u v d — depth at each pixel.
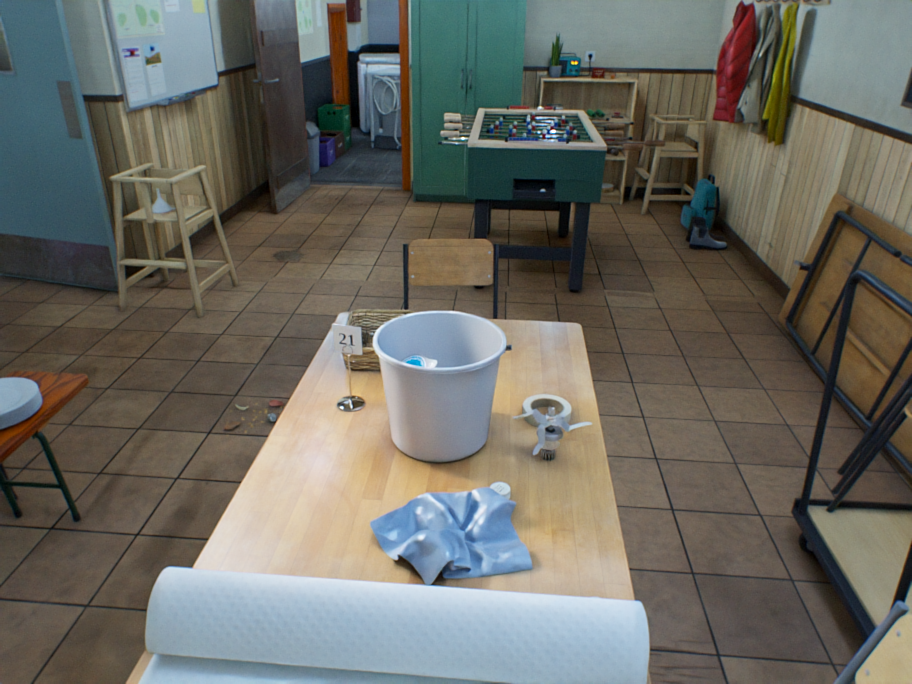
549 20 5.780
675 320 3.888
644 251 4.970
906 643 1.003
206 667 0.994
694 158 6.184
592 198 3.865
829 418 2.979
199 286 3.864
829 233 3.450
